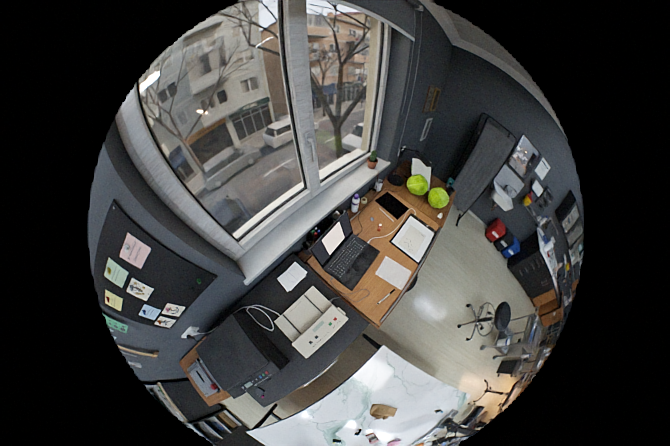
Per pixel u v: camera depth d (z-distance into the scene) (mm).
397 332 1305
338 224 874
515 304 1130
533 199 873
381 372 623
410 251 979
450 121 1448
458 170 1735
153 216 208
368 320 788
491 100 693
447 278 1576
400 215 1137
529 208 977
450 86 1025
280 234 871
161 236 250
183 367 385
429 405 393
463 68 636
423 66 573
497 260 1620
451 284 1530
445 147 1810
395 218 1127
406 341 1240
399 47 404
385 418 376
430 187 1330
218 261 534
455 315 1315
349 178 1115
